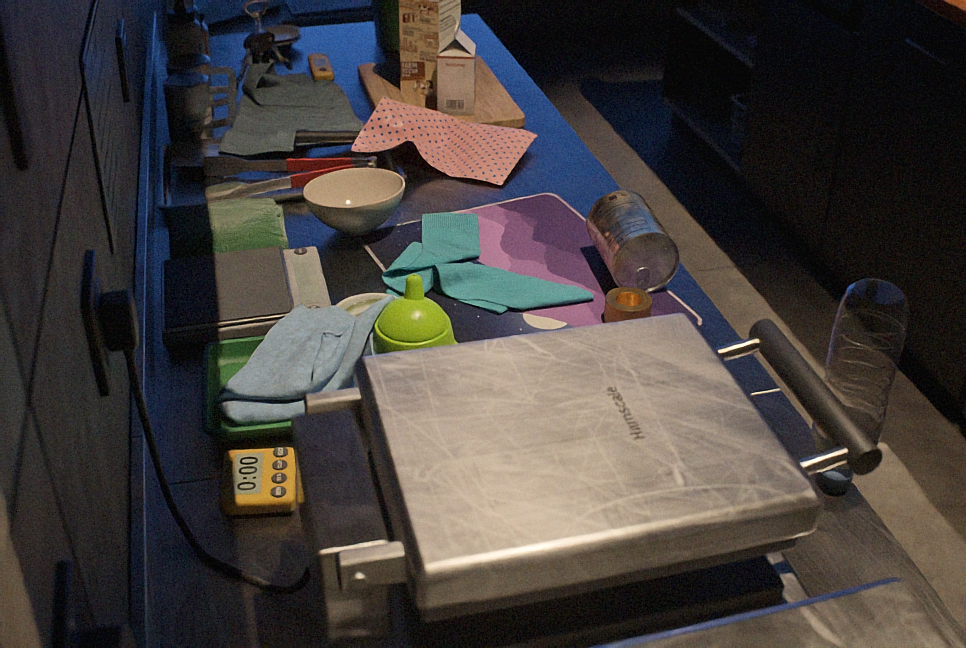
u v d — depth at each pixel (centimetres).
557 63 453.3
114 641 53.0
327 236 138.5
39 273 61.0
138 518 86.2
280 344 112.9
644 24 493.2
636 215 126.0
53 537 54.7
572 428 76.4
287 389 104.2
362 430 105.8
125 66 127.7
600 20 486.8
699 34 382.7
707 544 69.7
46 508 54.0
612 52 466.5
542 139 164.7
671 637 60.2
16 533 46.5
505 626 72.6
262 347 112.3
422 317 103.2
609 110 410.3
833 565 90.7
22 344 53.7
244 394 105.8
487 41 203.0
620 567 68.7
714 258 316.4
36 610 47.9
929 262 246.4
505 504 69.8
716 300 296.9
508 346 84.9
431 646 71.0
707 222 335.2
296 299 121.8
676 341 85.7
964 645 82.7
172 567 89.8
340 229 135.0
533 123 169.9
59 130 74.6
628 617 73.3
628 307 119.5
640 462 73.4
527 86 183.4
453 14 170.4
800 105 294.9
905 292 257.7
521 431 76.1
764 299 297.7
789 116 301.8
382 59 194.2
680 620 74.6
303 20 251.4
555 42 476.3
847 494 98.3
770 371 269.1
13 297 52.9
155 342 118.0
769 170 318.0
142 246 123.8
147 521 87.5
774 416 108.2
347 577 67.1
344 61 193.3
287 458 99.1
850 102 270.1
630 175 362.4
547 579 67.5
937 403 258.0
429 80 172.8
